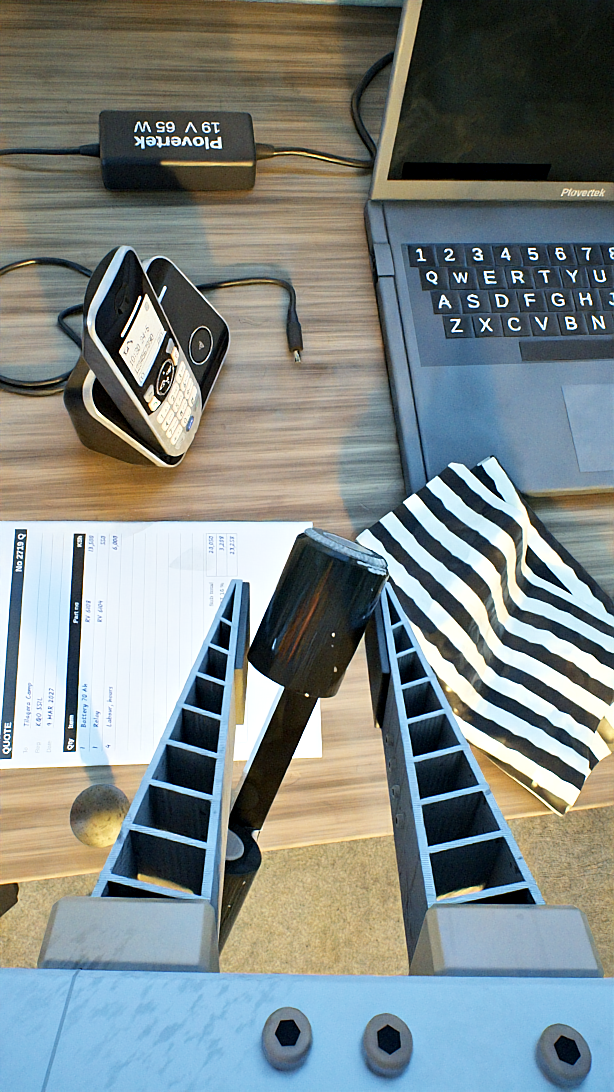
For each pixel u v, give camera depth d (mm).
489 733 412
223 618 173
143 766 407
